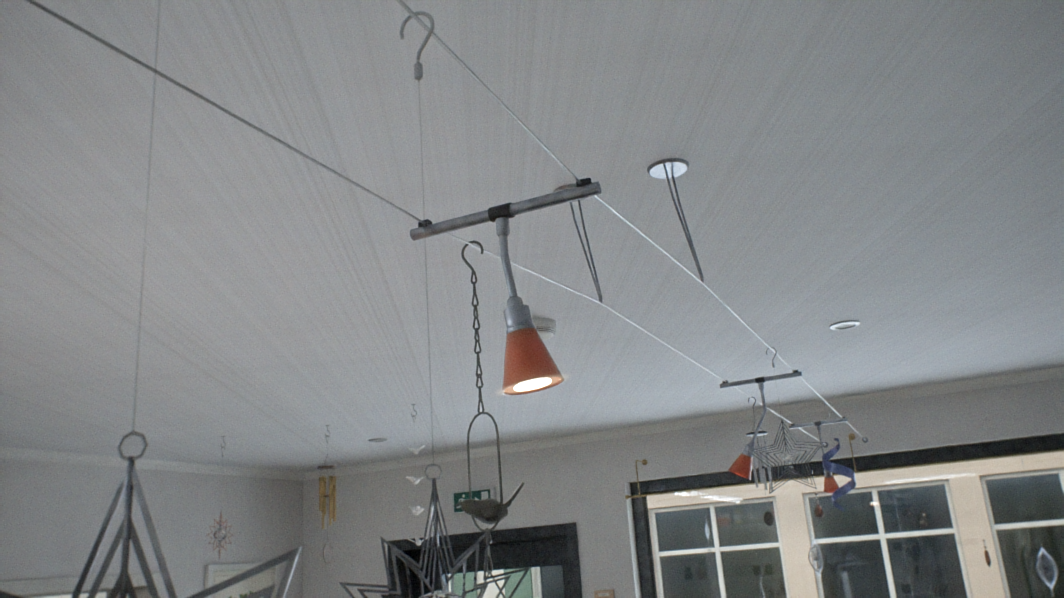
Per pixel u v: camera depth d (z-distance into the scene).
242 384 2.614
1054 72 1.174
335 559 4.654
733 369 2.970
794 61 1.098
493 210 0.808
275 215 1.435
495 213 0.807
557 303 2.049
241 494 4.421
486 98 1.128
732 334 2.481
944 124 1.300
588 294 1.998
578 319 2.200
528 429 3.935
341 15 0.938
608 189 1.436
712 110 1.204
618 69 1.085
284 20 0.939
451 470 4.485
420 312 2.034
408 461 4.592
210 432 3.370
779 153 1.353
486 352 2.463
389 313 2.022
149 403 2.771
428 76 1.067
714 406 3.710
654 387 3.180
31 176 1.238
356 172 1.305
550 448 4.281
